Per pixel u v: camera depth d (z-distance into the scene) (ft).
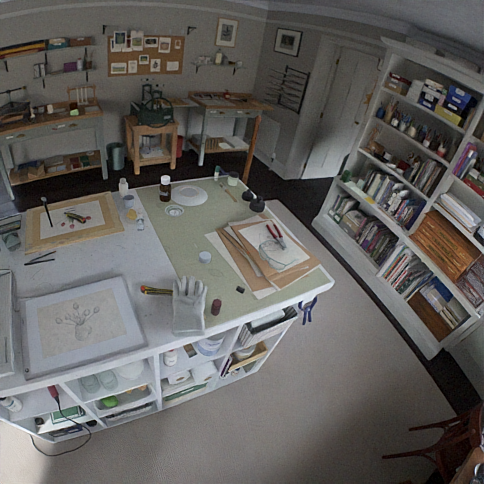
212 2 8.319
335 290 7.878
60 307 3.050
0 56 6.466
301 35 8.293
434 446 3.403
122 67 9.260
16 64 7.314
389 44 5.011
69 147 10.872
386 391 5.696
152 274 3.635
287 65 9.639
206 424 5.069
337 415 5.297
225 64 10.424
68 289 3.244
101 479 4.079
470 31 2.652
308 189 12.025
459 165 4.756
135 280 3.537
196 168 12.087
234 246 4.139
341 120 10.701
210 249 4.066
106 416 4.373
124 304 3.193
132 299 3.333
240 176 12.000
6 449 4.055
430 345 6.263
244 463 4.566
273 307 3.498
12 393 2.435
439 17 2.963
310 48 8.304
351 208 8.822
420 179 5.962
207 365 4.357
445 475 2.985
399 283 7.107
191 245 4.083
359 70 8.868
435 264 5.885
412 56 4.670
